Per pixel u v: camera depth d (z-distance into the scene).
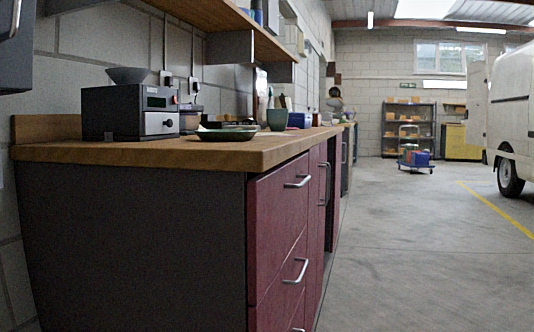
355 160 6.968
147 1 1.175
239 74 2.185
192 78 1.565
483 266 2.087
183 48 1.493
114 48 1.060
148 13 1.224
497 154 4.329
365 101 8.881
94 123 0.791
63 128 0.855
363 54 8.748
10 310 0.692
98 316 0.696
